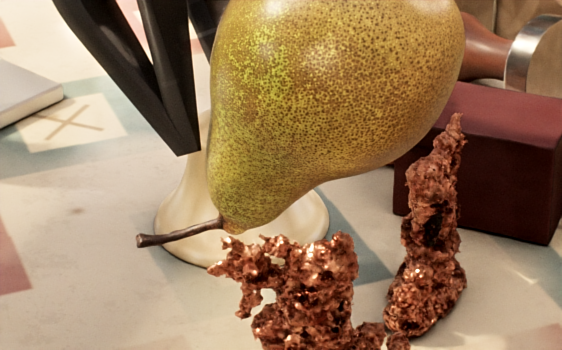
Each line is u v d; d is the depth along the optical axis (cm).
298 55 45.2
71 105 80.1
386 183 72.6
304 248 55.5
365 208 70.6
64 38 87.5
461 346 61.2
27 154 75.5
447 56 46.6
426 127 47.9
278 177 48.3
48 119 78.7
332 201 71.2
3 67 81.8
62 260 67.0
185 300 64.2
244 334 62.1
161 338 61.9
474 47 78.5
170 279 65.6
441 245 62.0
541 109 68.2
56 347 61.4
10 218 70.2
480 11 86.4
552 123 67.0
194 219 66.8
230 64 46.5
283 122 46.1
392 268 66.2
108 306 63.9
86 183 72.9
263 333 56.7
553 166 65.4
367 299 64.2
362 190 72.1
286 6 45.5
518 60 74.3
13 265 66.7
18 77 80.7
